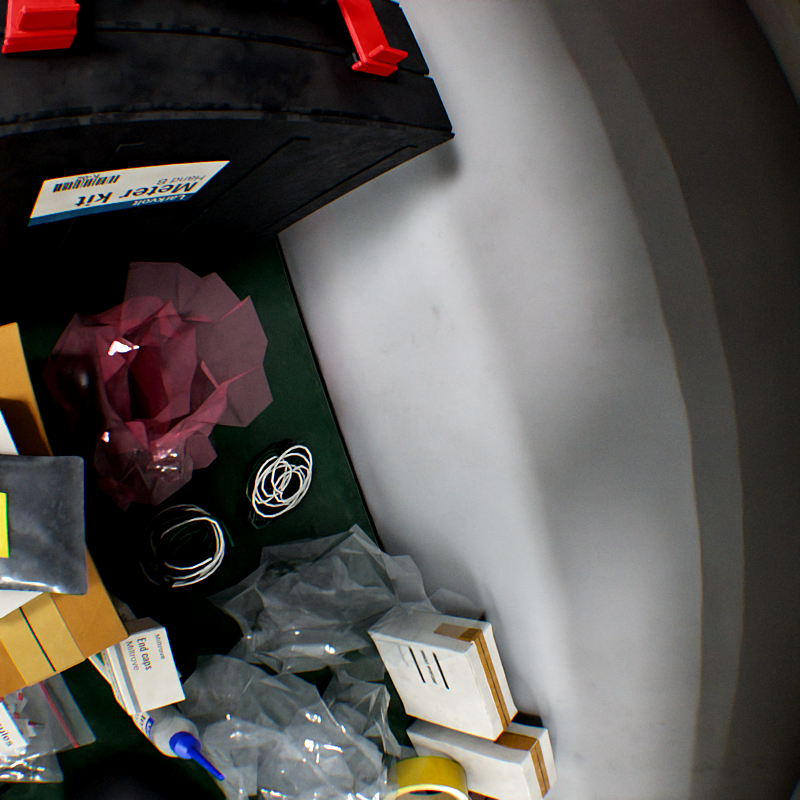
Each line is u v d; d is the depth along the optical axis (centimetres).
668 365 33.2
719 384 31.0
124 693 26.4
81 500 21.7
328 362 55.7
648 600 38.9
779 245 25.4
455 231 41.2
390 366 50.2
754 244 26.6
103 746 29.8
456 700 46.7
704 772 37.7
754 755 33.1
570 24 28.9
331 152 28.8
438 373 46.8
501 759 44.1
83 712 29.7
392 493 55.5
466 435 46.9
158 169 21.7
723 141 25.6
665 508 36.1
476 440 46.3
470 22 33.5
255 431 46.7
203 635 39.3
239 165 26.0
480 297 41.7
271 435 47.9
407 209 43.5
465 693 45.5
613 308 34.8
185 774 34.1
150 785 28.7
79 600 23.1
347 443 57.7
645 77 27.3
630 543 38.9
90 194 20.9
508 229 38.2
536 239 37.0
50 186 18.0
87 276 35.1
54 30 12.4
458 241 41.3
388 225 45.3
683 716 38.6
